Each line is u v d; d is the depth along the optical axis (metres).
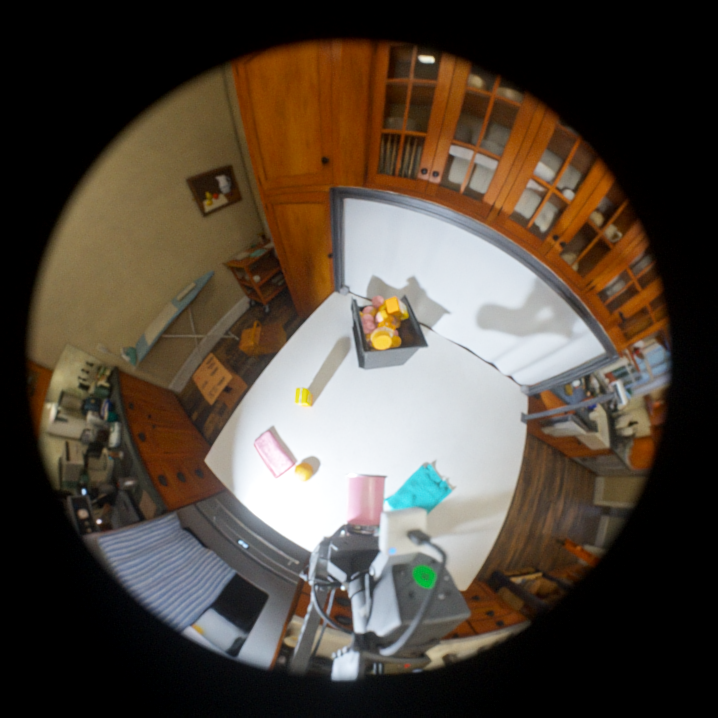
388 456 0.499
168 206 0.479
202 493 0.559
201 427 1.235
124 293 0.502
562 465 0.873
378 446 0.516
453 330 0.677
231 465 0.447
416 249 0.491
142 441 0.460
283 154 0.365
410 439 0.525
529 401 0.838
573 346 0.284
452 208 0.498
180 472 0.545
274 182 0.514
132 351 0.642
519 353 0.519
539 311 0.335
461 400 0.592
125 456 0.305
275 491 0.423
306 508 0.402
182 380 1.390
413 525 0.076
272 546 0.466
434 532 0.344
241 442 0.495
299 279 1.221
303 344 0.701
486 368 0.666
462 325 0.625
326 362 0.663
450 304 0.591
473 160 0.251
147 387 0.881
